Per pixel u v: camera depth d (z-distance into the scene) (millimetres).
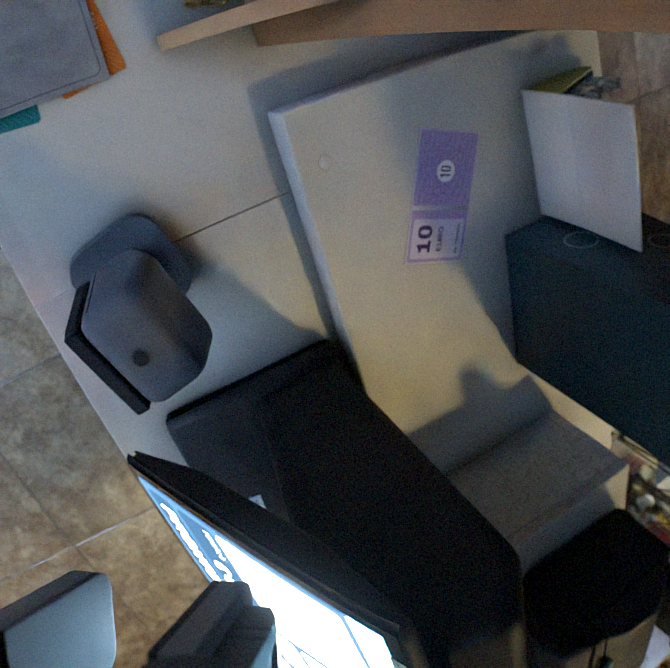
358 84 462
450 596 316
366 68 490
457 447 678
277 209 508
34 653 82
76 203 435
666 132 2149
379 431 451
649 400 474
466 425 670
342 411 483
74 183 428
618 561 580
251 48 444
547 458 666
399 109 480
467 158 527
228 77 446
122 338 341
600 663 542
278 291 540
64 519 1686
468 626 298
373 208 507
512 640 296
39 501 1627
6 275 1358
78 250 445
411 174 510
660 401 461
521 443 698
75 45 385
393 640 242
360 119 470
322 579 271
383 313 556
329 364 546
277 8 303
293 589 296
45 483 1615
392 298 553
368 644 270
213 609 90
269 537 302
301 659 414
